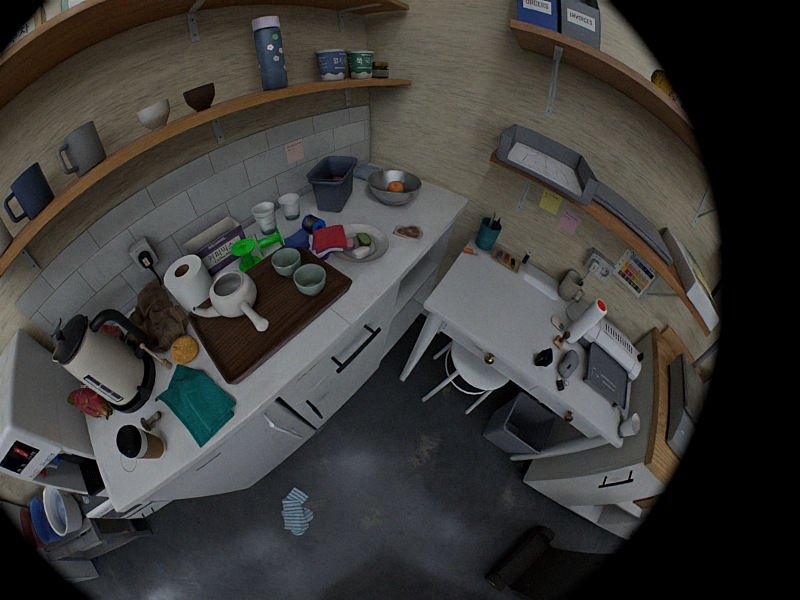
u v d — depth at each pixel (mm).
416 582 444
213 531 686
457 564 467
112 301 533
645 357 295
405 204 814
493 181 708
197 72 401
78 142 222
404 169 988
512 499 637
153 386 432
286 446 814
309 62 588
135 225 504
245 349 490
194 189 590
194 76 403
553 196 543
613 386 323
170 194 543
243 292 497
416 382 1211
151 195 502
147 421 359
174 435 363
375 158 1065
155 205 524
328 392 761
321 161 801
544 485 509
